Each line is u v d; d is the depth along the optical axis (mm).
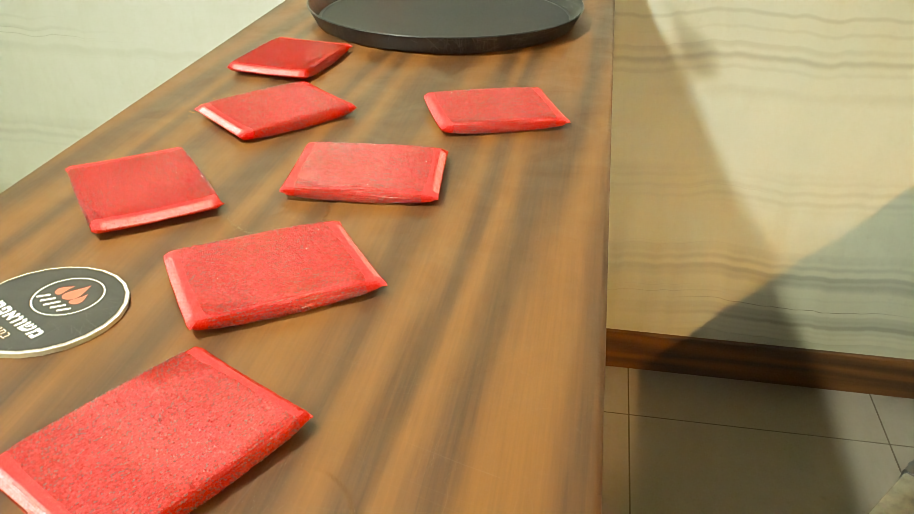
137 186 625
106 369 455
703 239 2002
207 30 1941
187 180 634
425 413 428
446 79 891
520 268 554
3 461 378
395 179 642
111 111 2085
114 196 610
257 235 562
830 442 1967
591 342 483
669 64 1812
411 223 607
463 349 476
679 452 1930
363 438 411
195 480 368
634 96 1859
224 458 380
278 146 726
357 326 494
